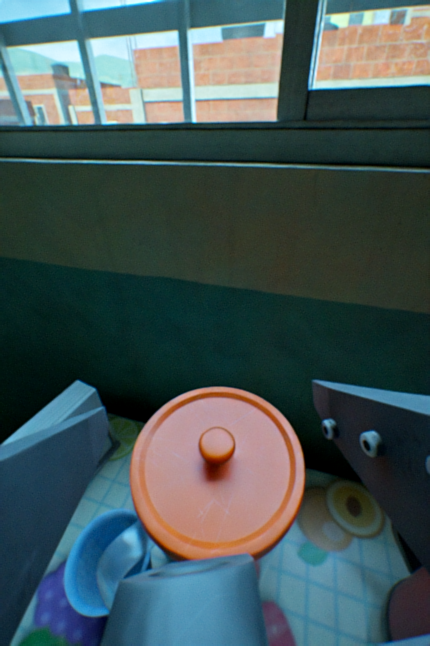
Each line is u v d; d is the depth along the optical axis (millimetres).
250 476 191
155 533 162
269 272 313
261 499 179
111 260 365
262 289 327
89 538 280
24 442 72
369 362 338
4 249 415
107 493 385
